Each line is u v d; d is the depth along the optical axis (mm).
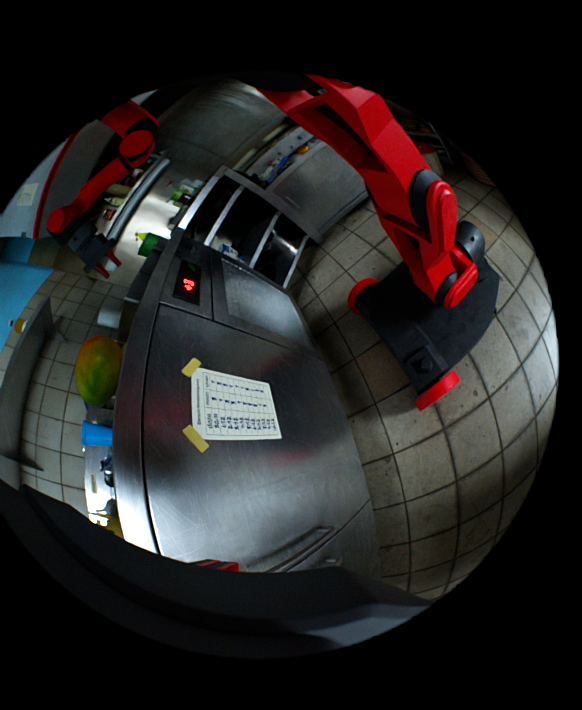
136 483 169
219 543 197
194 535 187
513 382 200
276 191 843
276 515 287
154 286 367
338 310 984
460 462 347
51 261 613
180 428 283
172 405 296
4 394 174
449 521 253
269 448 377
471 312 326
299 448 432
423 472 469
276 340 647
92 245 277
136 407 226
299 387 580
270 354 575
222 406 363
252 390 441
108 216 700
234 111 391
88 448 407
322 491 393
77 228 208
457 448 381
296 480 368
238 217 1331
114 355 300
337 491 425
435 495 379
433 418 508
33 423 355
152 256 518
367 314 655
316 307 1114
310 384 636
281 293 994
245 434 359
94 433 327
